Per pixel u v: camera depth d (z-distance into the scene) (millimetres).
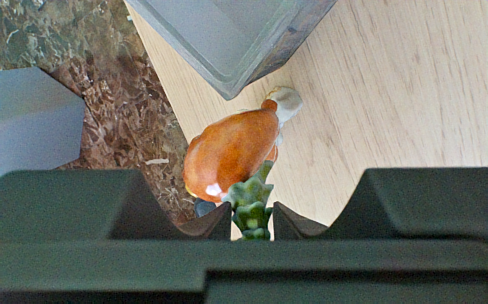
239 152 144
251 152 146
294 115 236
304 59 219
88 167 1635
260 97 245
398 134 210
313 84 223
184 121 287
